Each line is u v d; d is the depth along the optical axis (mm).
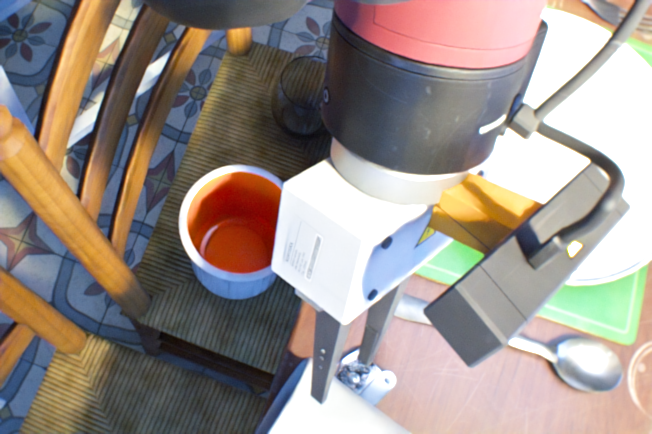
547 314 552
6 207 1370
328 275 326
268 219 891
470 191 315
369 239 301
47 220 557
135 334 1296
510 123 317
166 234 904
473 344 266
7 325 1293
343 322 331
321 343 394
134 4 1533
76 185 1389
